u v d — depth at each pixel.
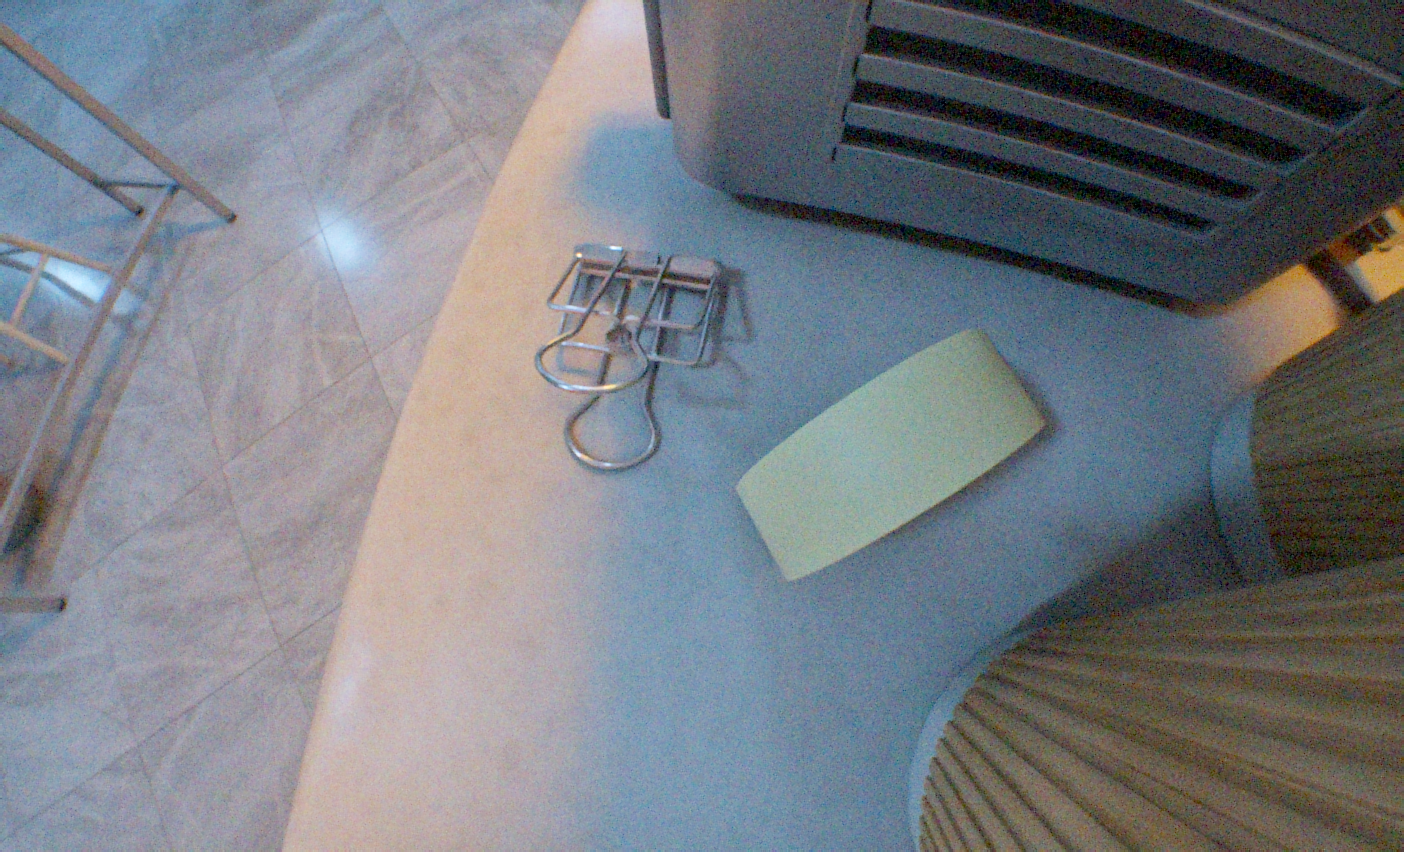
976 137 0.092
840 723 0.108
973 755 0.075
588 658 0.114
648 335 0.136
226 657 0.929
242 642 0.938
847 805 0.103
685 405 0.131
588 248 0.134
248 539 1.003
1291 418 0.095
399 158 1.292
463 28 1.450
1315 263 0.136
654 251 0.144
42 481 1.059
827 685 0.111
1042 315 0.135
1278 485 0.096
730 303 0.138
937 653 0.112
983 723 0.080
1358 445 0.076
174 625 0.949
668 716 0.110
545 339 0.137
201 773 0.860
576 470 0.127
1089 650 0.068
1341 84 0.057
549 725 0.110
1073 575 0.115
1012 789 0.060
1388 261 0.139
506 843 0.102
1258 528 0.103
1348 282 0.130
